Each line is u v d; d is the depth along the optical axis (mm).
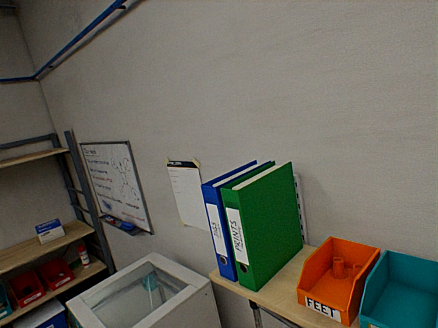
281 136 775
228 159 953
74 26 1494
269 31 706
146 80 1161
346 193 689
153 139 1260
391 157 593
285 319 759
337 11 584
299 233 761
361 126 618
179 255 1415
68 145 2014
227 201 618
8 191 2143
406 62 527
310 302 559
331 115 658
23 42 2175
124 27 1161
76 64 1625
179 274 1143
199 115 991
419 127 543
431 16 485
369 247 603
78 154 2089
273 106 764
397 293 557
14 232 2178
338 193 704
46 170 2310
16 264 1825
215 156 995
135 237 1767
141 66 1157
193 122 1026
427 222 582
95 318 984
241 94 830
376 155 613
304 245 786
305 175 757
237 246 639
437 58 495
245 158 896
